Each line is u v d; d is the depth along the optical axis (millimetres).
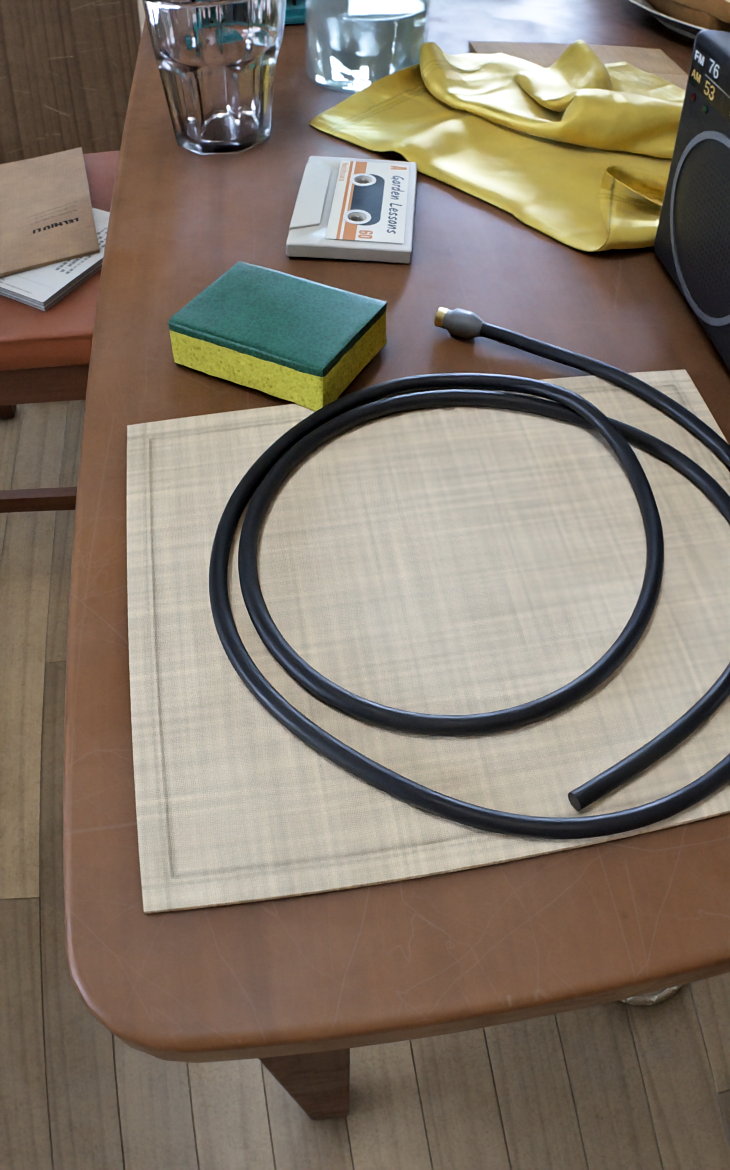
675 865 278
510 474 375
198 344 400
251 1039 245
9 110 1529
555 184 524
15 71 1469
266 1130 808
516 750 300
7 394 933
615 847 282
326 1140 804
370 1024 249
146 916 266
